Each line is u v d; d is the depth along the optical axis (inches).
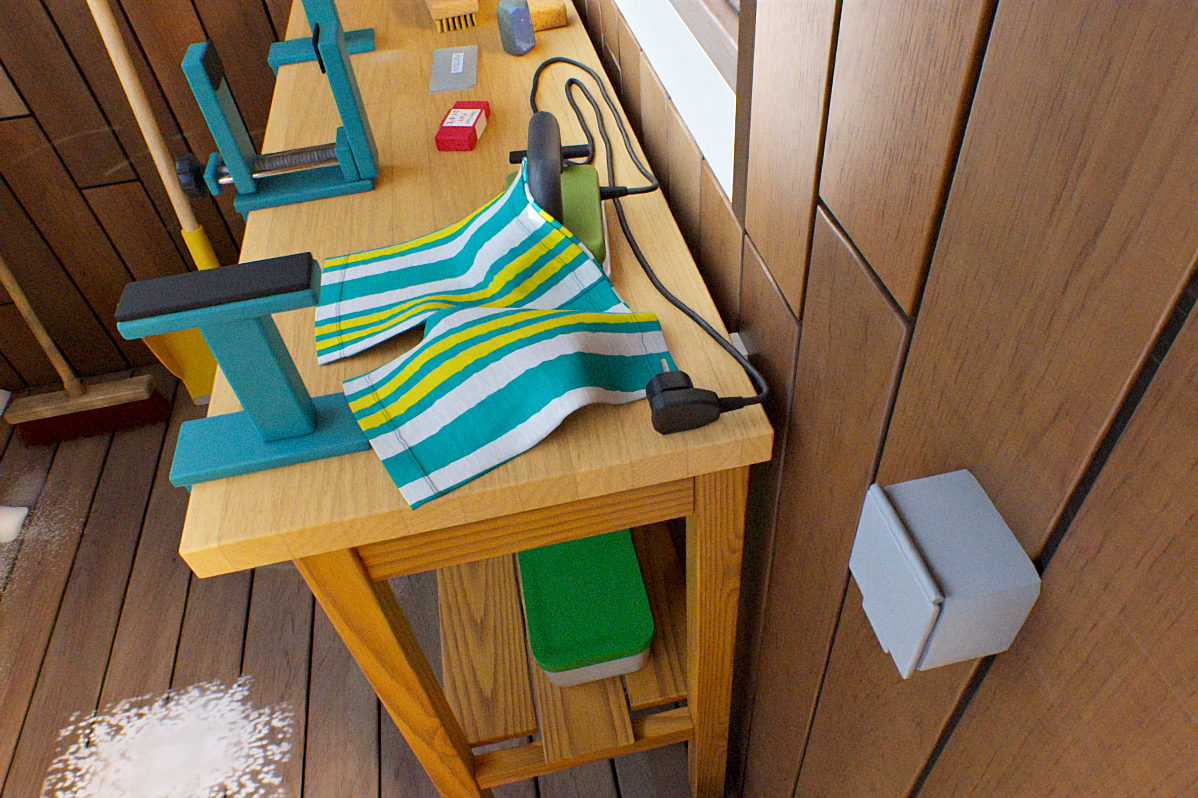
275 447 23.85
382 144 37.40
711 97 32.40
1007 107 11.61
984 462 14.09
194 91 30.50
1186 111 8.68
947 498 14.21
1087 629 12.12
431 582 61.25
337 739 53.37
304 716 54.71
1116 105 9.62
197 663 57.96
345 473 23.58
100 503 69.06
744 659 39.16
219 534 22.36
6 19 58.33
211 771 52.52
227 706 55.47
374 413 24.30
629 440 23.69
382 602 28.23
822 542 23.82
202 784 51.91
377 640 29.16
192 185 33.06
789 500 26.36
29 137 64.15
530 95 39.47
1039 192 11.29
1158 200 9.28
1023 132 11.37
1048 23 10.47
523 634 44.75
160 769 52.78
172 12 60.12
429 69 42.82
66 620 61.21
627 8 39.53
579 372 23.53
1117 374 10.47
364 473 23.53
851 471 20.42
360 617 27.95
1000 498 13.80
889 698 20.85
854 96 16.26
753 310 26.23
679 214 34.30
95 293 74.63
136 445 73.57
